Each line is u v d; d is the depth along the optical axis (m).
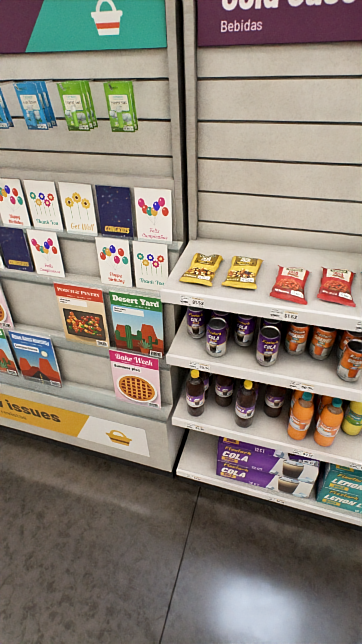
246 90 0.944
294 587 1.414
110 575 1.472
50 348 1.471
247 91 0.945
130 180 1.174
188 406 1.387
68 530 1.610
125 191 1.195
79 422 1.649
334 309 0.923
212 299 0.978
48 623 1.363
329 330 1.070
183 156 1.106
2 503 1.714
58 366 1.575
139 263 1.278
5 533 1.612
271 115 0.963
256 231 1.180
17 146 1.245
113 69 1.006
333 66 0.862
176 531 1.587
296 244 1.168
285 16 0.824
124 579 1.459
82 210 1.282
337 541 1.530
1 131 1.227
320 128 0.948
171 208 1.181
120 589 1.434
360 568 1.452
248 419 1.325
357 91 0.878
